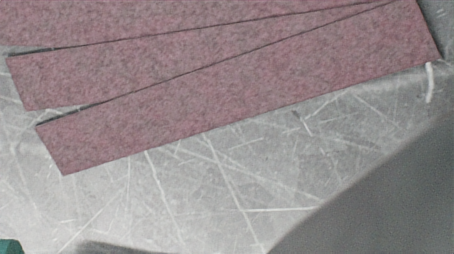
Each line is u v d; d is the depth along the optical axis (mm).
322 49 270
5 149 322
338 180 286
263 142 289
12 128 318
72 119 307
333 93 276
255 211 299
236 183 298
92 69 298
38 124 314
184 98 291
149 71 292
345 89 274
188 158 300
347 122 278
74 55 298
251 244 304
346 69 270
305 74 275
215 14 278
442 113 267
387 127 274
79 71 300
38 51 304
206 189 302
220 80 284
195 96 289
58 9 295
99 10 290
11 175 326
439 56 260
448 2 256
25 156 321
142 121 299
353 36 266
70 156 313
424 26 258
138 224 316
